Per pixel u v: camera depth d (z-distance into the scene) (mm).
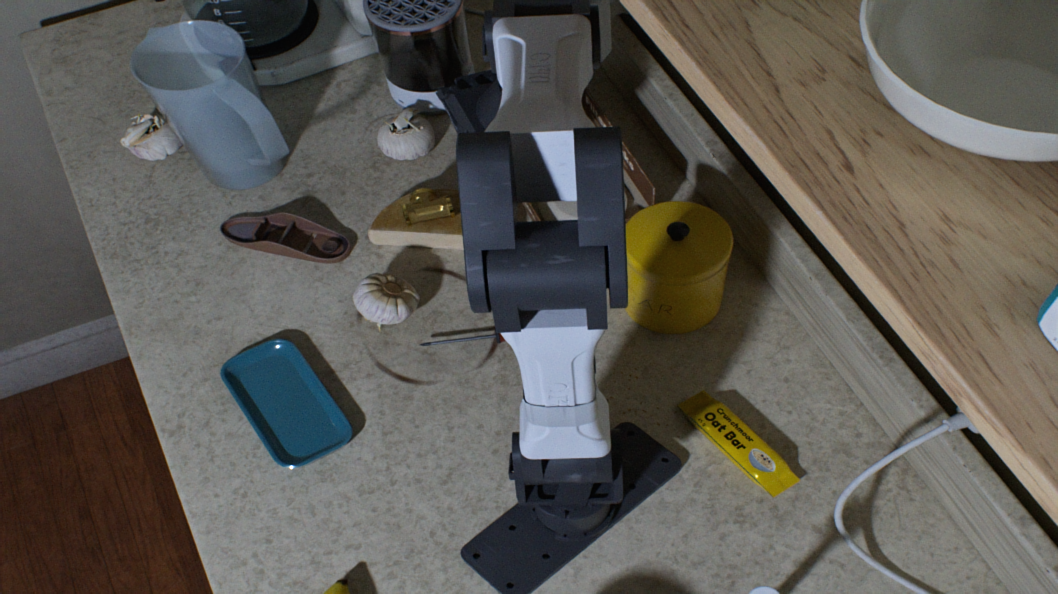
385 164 1208
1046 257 468
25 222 1727
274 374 1063
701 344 1059
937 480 938
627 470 981
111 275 1147
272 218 1159
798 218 1046
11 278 1829
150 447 2016
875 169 500
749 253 1101
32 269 1829
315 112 1257
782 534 950
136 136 1194
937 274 467
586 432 809
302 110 1260
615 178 626
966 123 437
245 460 1020
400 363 1068
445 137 1224
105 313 2008
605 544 955
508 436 1018
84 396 2084
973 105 510
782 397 1022
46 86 1307
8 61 1453
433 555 959
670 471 978
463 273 1121
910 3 507
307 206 1182
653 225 990
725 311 1078
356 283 1123
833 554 938
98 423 2052
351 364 1070
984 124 434
